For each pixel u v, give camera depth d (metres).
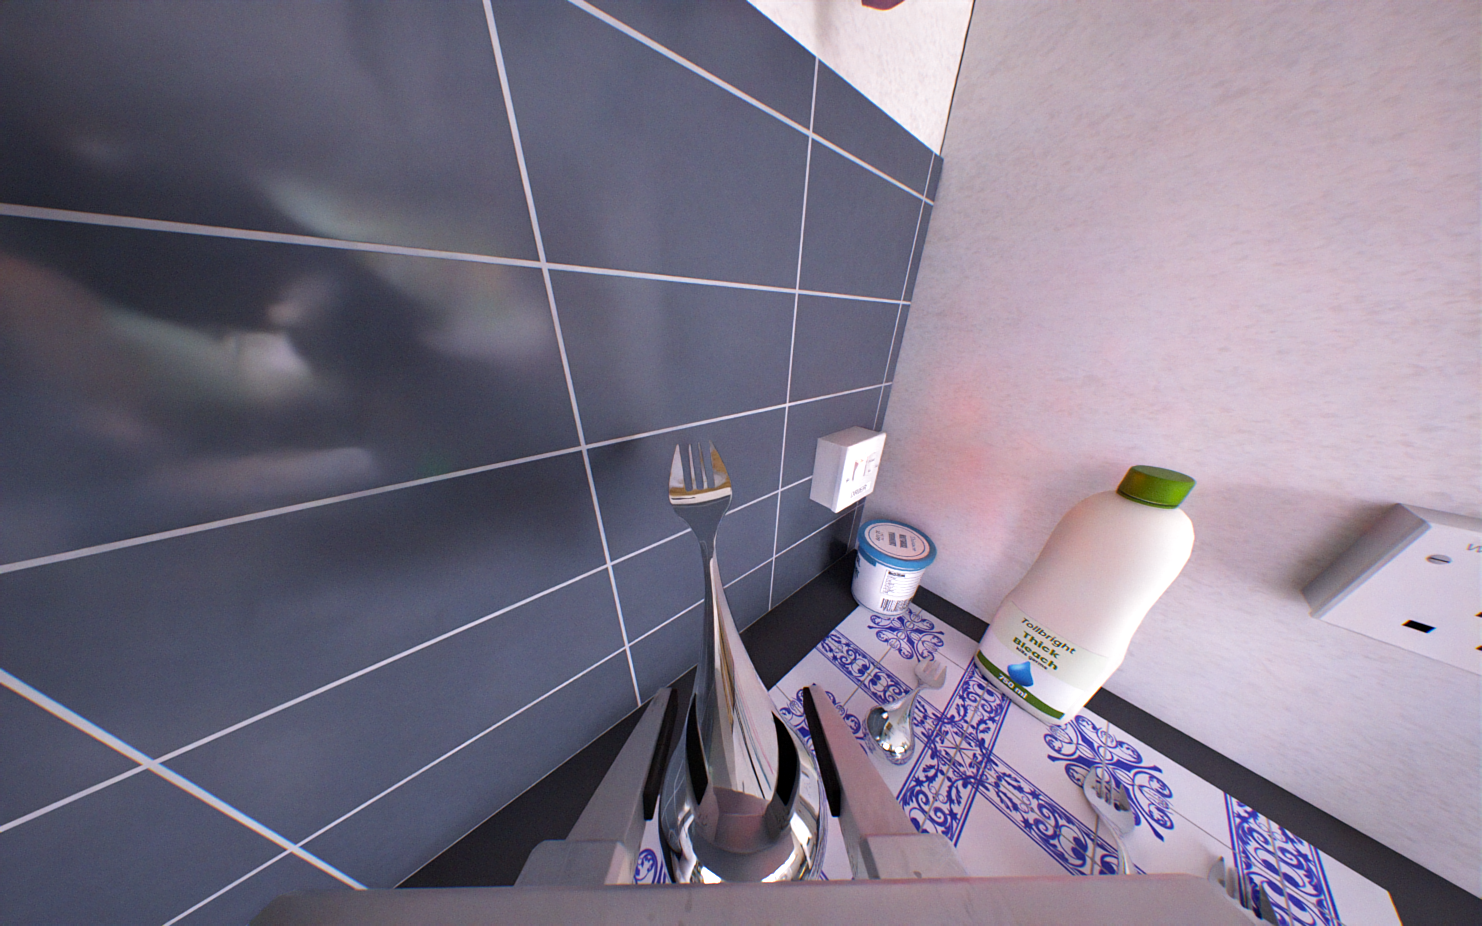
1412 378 0.217
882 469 0.532
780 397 0.329
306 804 0.188
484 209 0.150
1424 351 0.212
